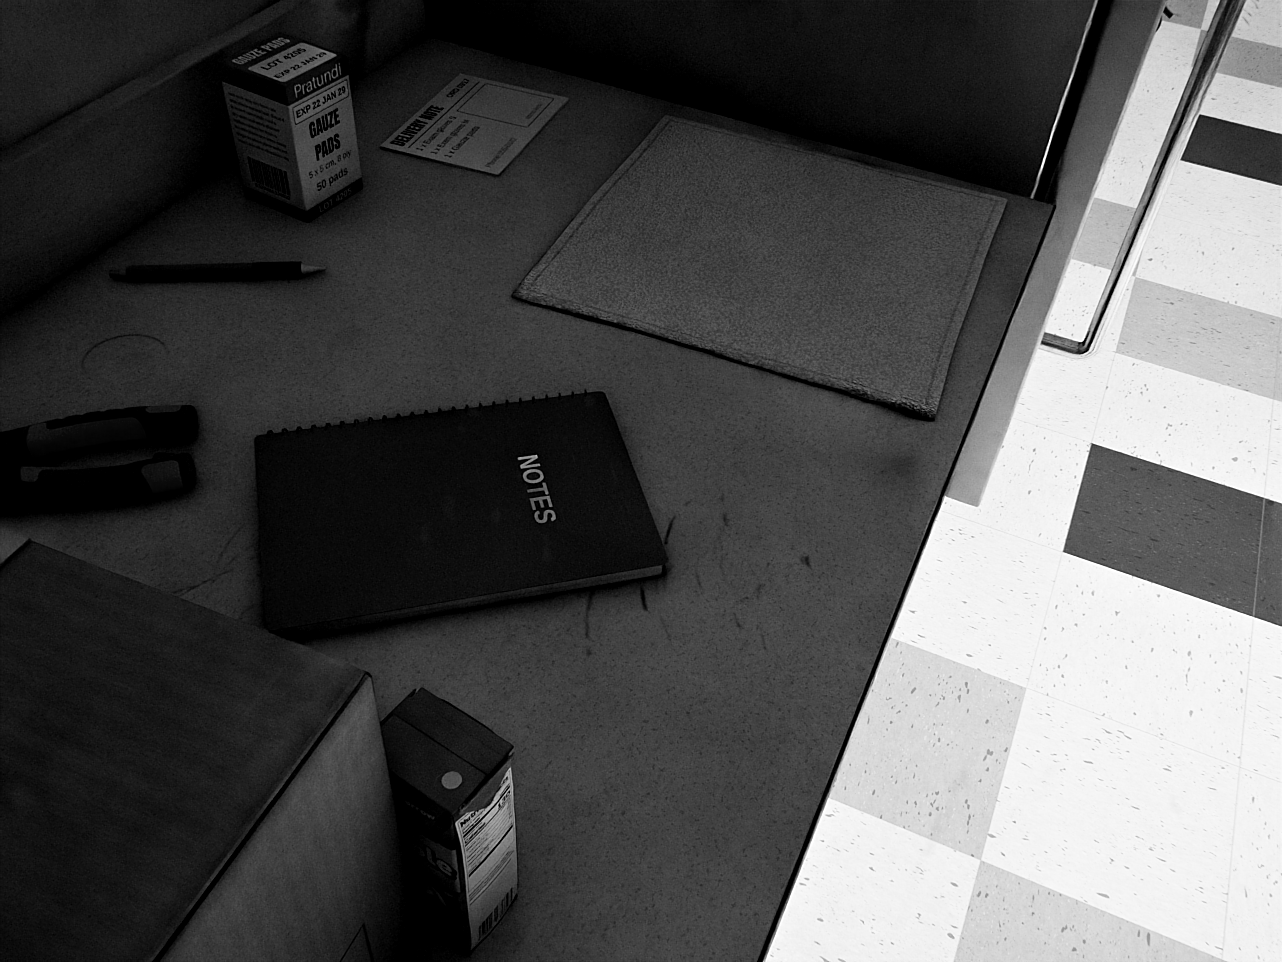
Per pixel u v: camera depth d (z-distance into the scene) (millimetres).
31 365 731
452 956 485
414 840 434
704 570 648
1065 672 1752
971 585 1865
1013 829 1556
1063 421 2177
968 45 932
